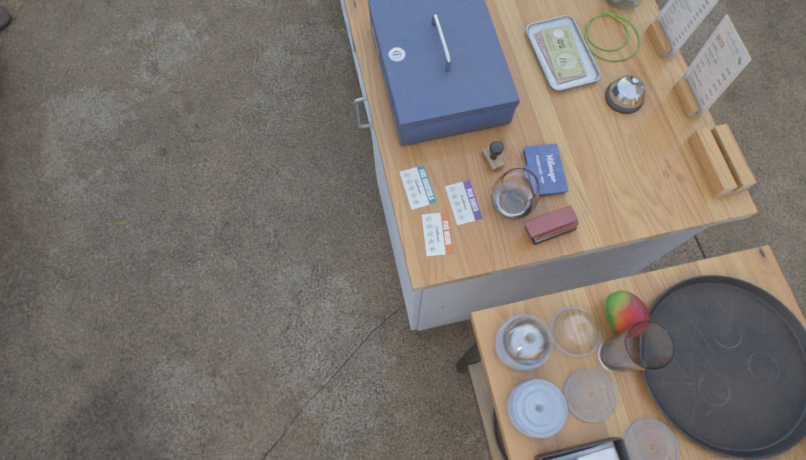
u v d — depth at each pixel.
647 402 0.978
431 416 1.691
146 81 2.133
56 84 2.135
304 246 1.889
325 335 1.782
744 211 1.101
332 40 2.188
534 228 1.034
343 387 1.725
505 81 1.104
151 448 1.671
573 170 1.138
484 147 1.160
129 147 2.033
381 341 1.773
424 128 1.109
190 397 1.722
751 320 1.020
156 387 1.733
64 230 1.923
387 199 1.484
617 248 1.223
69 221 1.934
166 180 1.984
